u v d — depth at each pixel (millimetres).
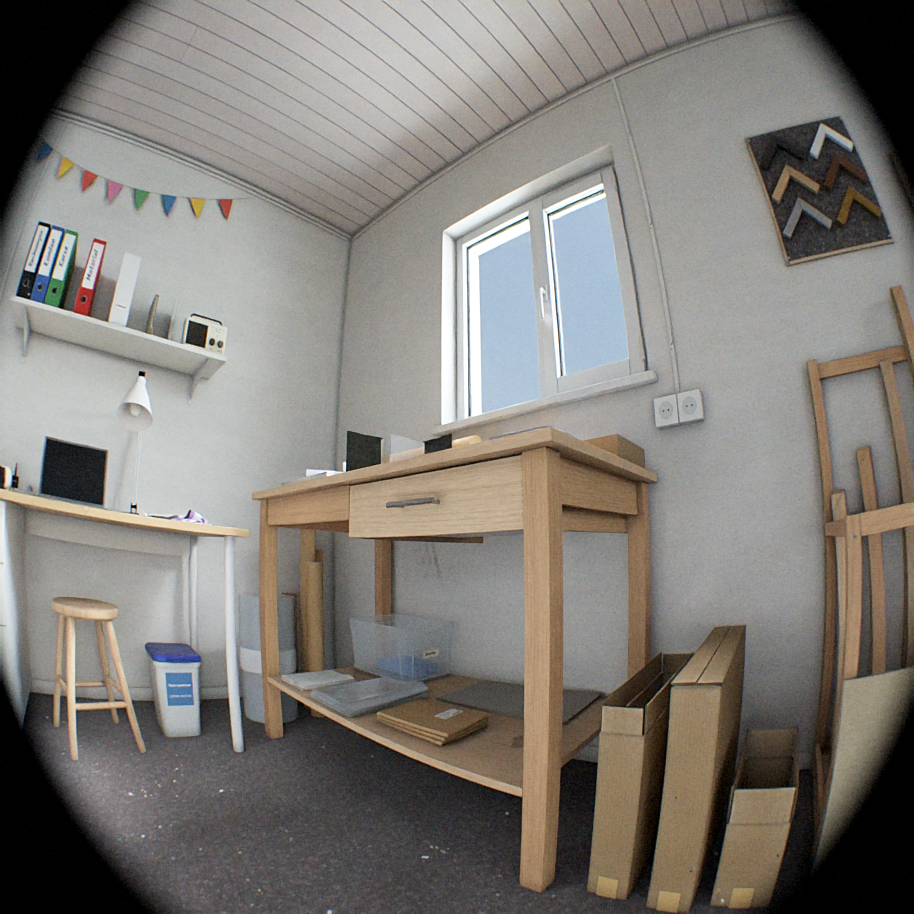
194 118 1745
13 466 1196
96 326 1405
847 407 998
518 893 736
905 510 542
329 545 2585
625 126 1624
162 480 1843
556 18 1456
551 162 1884
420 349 2300
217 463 2097
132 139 1689
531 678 848
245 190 2311
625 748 738
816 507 1046
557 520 905
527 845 777
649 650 1314
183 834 752
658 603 1366
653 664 1064
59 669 1013
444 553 2019
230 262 2233
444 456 1040
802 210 1092
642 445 1483
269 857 784
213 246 2147
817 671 953
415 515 1136
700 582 1280
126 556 1640
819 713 886
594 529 1182
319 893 693
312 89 1777
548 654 832
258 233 2387
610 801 731
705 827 584
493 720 1258
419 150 2258
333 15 1404
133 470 1724
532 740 822
